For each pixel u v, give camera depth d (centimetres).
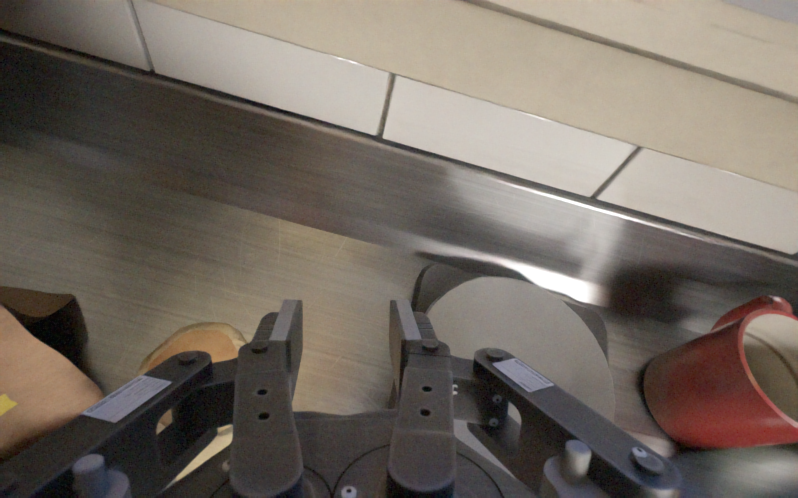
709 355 29.5
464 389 12.8
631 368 36.1
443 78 24.2
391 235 37.1
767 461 34.3
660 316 38.7
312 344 32.3
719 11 17.1
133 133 33.5
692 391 30.3
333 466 8.8
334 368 31.7
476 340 31.5
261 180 35.2
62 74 29.9
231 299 32.8
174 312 31.6
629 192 29.6
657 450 33.2
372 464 8.8
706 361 29.5
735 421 28.2
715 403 28.8
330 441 9.4
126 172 36.0
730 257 32.2
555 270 37.6
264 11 23.0
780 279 33.1
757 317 29.4
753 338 32.0
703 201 29.0
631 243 33.0
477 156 29.5
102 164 35.9
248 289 33.4
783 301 31.6
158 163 35.8
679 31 17.6
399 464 7.7
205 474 8.4
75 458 8.6
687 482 32.4
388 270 36.3
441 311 32.1
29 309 26.9
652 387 34.0
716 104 22.4
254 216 36.5
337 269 35.6
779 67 18.0
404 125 28.5
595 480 9.4
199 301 32.3
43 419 25.7
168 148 34.1
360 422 10.1
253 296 33.2
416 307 33.2
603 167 28.2
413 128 28.6
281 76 27.2
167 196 35.9
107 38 27.3
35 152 35.7
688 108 22.9
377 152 30.2
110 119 32.7
